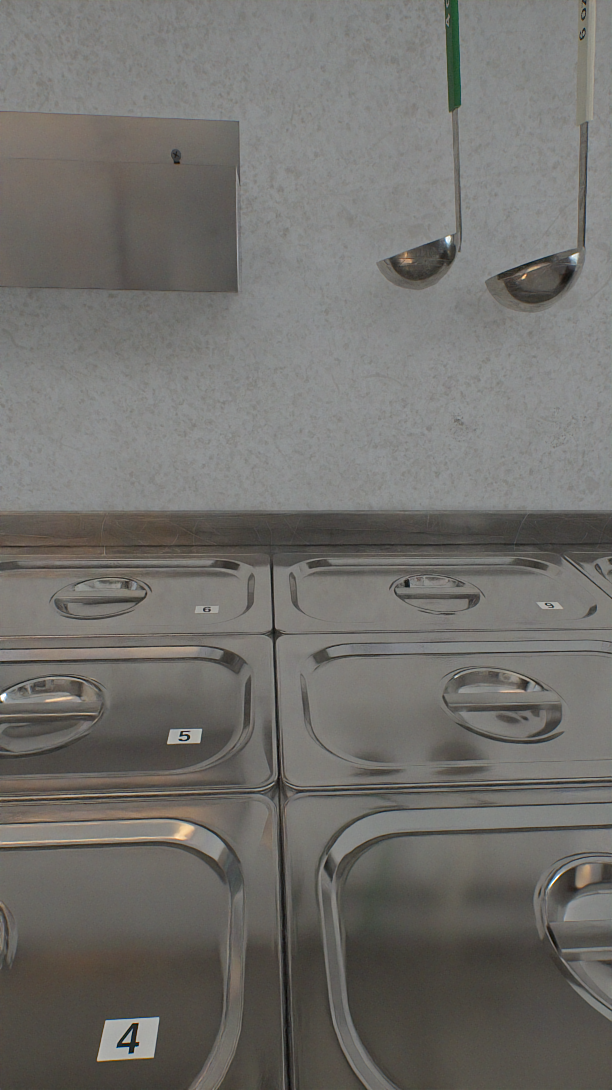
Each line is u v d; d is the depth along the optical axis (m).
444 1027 0.245
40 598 0.584
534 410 0.698
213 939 0.277
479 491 0.729
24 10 0.538
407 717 0.428
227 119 0.577
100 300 0.627
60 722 0.448
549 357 0.677
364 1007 0.252
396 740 0.405
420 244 0.627
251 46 0.558
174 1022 0.245
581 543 0.747
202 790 0.350
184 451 0.689
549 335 0.669
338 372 0.668
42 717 0.418
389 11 0.555
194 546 0.711
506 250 0.634
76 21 0.543
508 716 0.466
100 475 0.693
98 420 0.670
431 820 0.339
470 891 0.302
